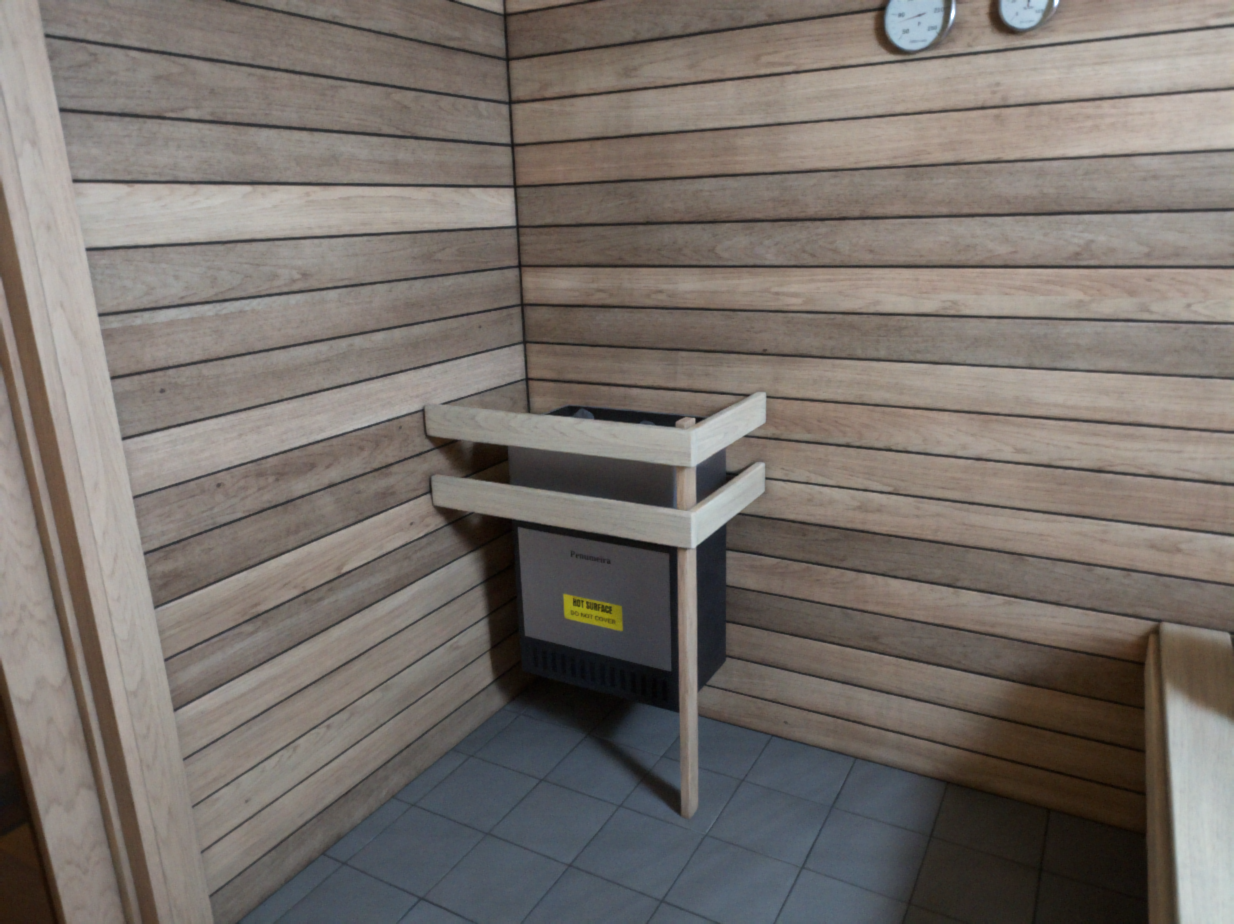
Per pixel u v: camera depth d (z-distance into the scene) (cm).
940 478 178.8
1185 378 153.7
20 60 114.5
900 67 163.3
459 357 199.9
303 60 154.3
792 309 185.0
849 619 196.5
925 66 161.2
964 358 170.7
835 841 178.1
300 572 166.1
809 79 171.7
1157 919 101.7
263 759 163.4
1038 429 167.4
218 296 144.8
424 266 186.5
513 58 202.3
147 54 130.3
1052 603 174.4
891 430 181.2
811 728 208.4
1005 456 171.6
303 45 154.0
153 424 137.3
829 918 159.0
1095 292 157.1
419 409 190.1
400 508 188.1
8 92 113.7
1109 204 152.7
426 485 194.6
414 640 196.6
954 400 173.6
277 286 154.7
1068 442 165.4
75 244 122.9
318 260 161.9
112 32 125.6
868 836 179.3
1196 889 101.0
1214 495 156.1
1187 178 146.4
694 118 184.9
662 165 191.0
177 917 149.1
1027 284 162.1
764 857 174.4
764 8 172.4
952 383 172.9
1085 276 157.2
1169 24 142.5
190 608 146.5
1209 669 147.5
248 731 159.6
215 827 155.5
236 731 157.3
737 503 183.8
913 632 189.9
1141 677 169.6
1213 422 153.3
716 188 186.4
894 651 193.2
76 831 140.6
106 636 133.1
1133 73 146.4
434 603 201.3
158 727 142.2
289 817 170.3
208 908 154.4
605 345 209.7
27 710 132.0
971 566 180.2
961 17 156.5
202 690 150.2
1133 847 173.9
